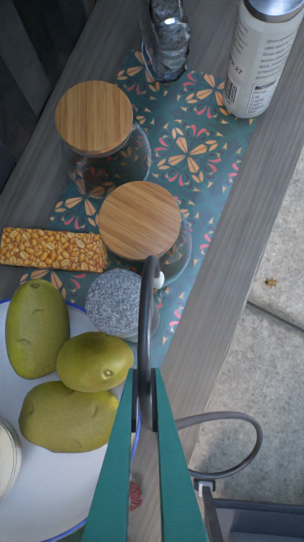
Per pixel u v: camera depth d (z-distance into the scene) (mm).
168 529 105
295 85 482
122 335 275
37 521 371
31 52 435
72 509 372
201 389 412
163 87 487
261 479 1260
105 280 275
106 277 277
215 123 474
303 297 1374
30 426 353
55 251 433
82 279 441
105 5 517
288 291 1380
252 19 341
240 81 410
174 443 134
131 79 491
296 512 1057
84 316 404
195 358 419
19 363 347
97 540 102
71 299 436
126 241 338
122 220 342
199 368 416
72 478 386
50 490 384
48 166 473
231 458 1276
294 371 1323
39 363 352
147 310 171
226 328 424
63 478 387
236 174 459
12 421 403
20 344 338
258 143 468
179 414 408
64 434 339
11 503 382
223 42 498
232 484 1260
